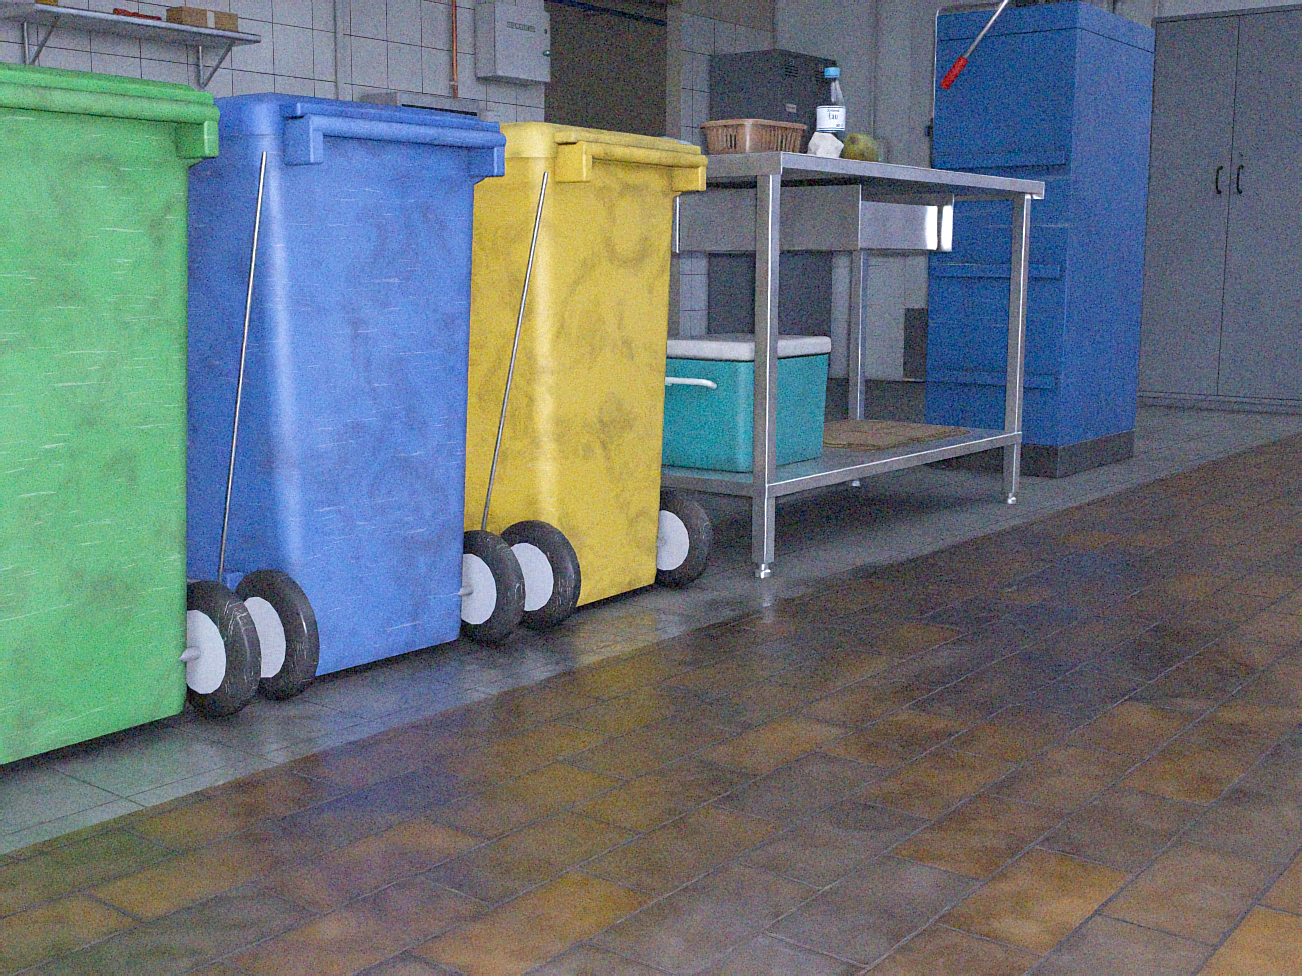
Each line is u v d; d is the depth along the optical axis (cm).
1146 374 690.1
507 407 263.0
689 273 804.8
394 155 223.2
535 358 257.5
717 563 321.0
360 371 224.4
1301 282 642.2
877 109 811.6
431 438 237.4
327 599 224.7
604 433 272.5
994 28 446.3
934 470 467.7
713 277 816.6
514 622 246.4
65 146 181.0
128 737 201.6
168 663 203.5
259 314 213.6
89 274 186.8
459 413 241.6
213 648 206.2
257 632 217.0
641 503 285.0
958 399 468.7
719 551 334.4
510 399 262.2
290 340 213.9
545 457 260.9
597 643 253.0
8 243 177.4
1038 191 388.5
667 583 296.2
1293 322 646.3
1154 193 677.7
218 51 555.0
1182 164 668.1
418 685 227.3
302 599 213.1
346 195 218.4
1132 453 501.1
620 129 947.0
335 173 215.9
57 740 190.6
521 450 262.8
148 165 192.0
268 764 191.1
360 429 225.8
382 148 221.3
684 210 357.4
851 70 818.8
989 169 452.9
